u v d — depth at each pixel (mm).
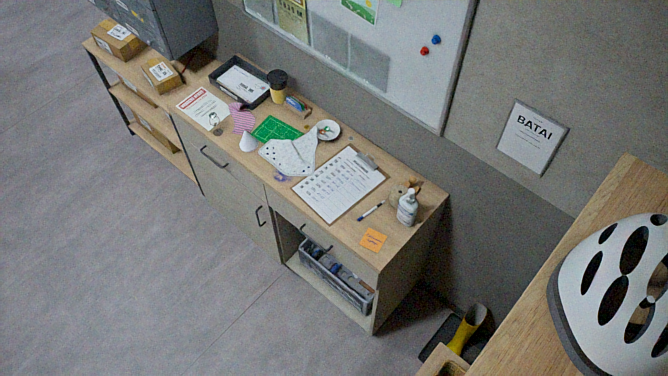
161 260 2813
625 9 1086
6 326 2617
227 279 2753
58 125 3321
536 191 1642
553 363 721
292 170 2030
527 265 1943
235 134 2136
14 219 2950
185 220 2946
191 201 3014
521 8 1251
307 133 2128
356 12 1645
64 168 3140
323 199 1962
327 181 2006
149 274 2769
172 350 2552
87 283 2741
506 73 1413
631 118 1244
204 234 2898
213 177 2478
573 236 828
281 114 2194
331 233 1890
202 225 2929
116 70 2557
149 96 2464
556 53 1267
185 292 2714
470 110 1604
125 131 3295
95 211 2978
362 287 2612
